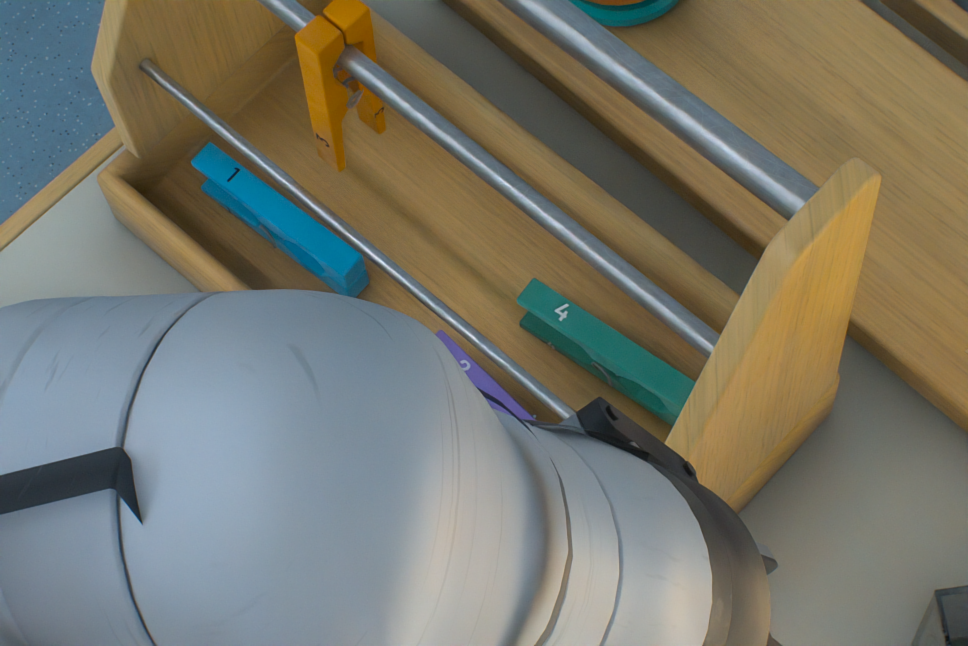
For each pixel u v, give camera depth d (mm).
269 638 345
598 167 1032
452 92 1006
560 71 1027
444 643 382
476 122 1010
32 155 1927
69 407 355
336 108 896
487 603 406
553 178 990
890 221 985
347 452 342
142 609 349
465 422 382
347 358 351
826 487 960
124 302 376
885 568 943
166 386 349
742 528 551
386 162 1027
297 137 1035
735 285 1002
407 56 1015
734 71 1021
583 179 981
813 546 949
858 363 983
